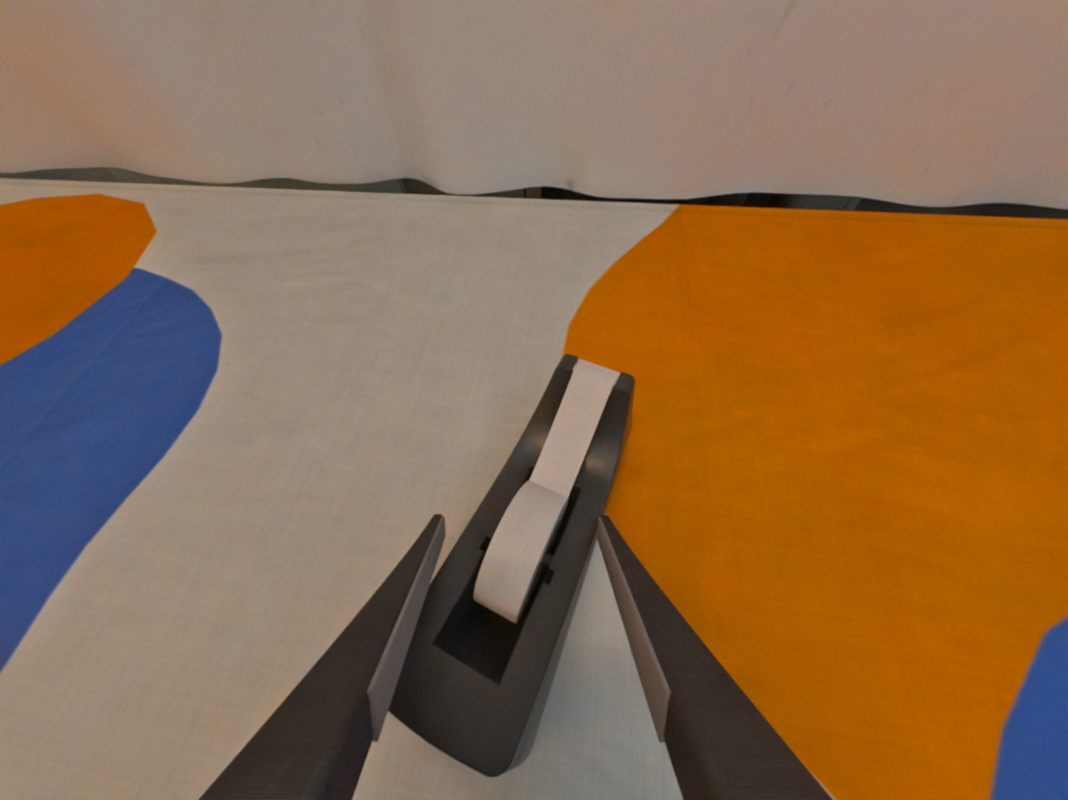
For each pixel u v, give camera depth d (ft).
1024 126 0.862
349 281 1.000
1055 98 0.814
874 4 0.768
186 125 1.119
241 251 1.085
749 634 0.567
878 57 0.833
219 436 0.782
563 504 0.498
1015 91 0.817
